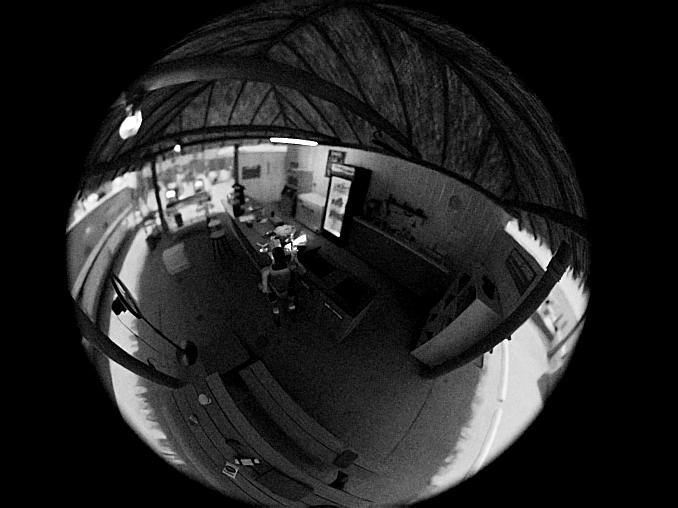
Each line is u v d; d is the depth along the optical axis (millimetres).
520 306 514
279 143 5293
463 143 1392
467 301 1189
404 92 1204
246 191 4698
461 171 2002
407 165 2503
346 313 1444
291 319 2072
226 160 13005
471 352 904
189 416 302
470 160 1566
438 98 956
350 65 1062
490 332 792
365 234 3193
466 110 804
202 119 1896
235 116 2497
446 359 1362
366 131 2769
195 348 1280
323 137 3206
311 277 1734
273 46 662
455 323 1217
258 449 337
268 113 2962
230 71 221
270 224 2423
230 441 292
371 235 3095
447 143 1662
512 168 830
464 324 1131
